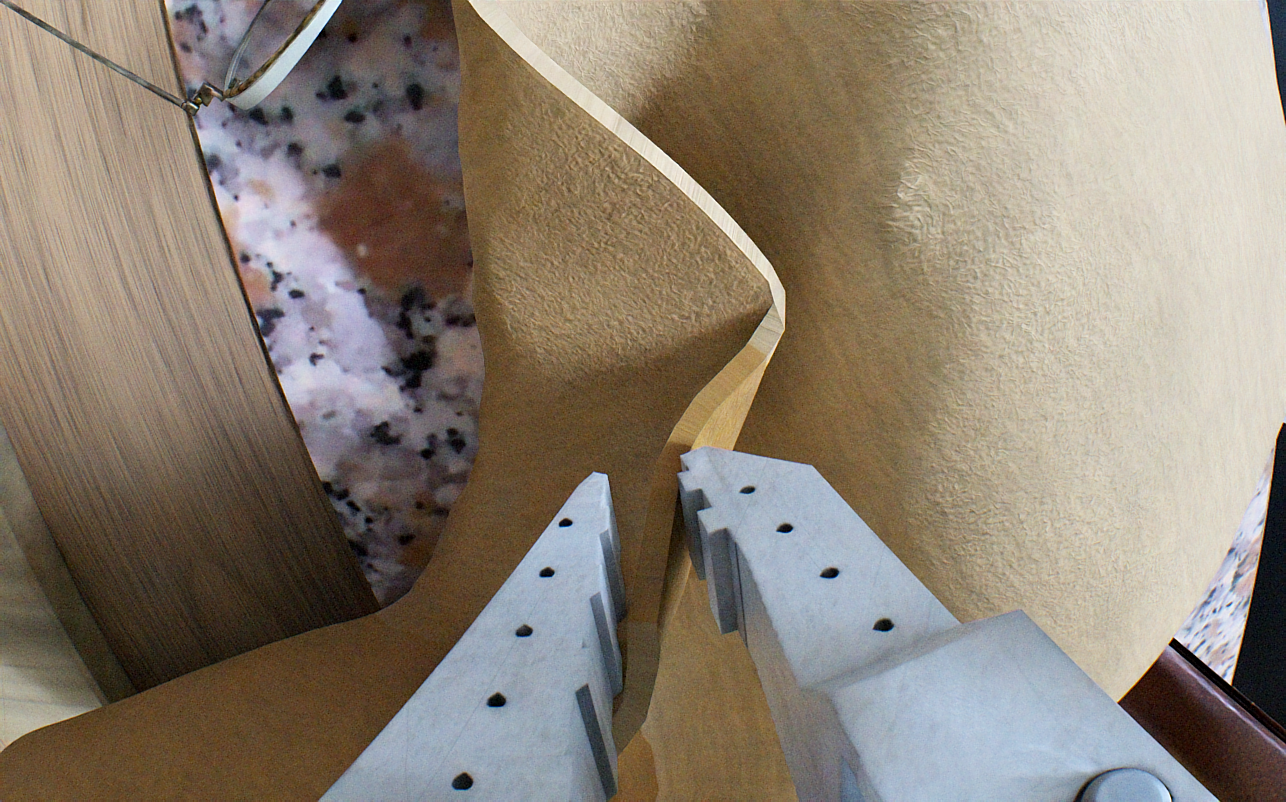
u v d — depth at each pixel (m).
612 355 0.121
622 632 0.087
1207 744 0.100
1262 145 0.129
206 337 0.144
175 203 0.144
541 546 0.077
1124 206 0.102
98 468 0.138
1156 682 0.126
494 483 0.135
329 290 0.146
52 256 0.139
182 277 0.143
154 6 0.144
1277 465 0.743
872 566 0.062
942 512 0.106
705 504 0.084
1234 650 0.188
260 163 0.145
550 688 0.053
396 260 0.148
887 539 0.111
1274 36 1.075
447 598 0.128
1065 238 0.100
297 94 0.146
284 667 0.104
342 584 0.145
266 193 0.145
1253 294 0.121
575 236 0.114
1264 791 0.079
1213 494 0.109
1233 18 0.124
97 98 0.142
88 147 0.141
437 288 0.149
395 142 0.149
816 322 0.119
